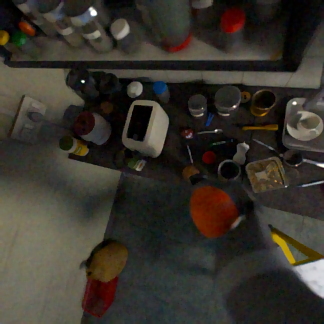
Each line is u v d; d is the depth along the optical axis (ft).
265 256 0.947
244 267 0.931
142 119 2.783
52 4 1.698
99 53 1.986
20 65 2.464
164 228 5.677
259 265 0.911
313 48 2.049
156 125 2.778
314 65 2.273
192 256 5.281
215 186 1.495
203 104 2.820
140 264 5.713
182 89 3.344
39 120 2.986
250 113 2.893
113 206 6.030
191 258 5.280
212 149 2.980
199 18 1.560
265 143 2.748
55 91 3.385
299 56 1.342
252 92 2.941
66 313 4.940
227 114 2.779
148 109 2.863
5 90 2.663
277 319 0.750
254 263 0.925
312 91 2.674
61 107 3.566
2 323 3.321
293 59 1.352
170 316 5.183
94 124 3.163
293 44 1.257
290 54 1.341
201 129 3.098
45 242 3.845
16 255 3.313
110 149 3.607
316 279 2.317
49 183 3.653
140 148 2.727
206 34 1.615
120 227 6.147
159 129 2.906
